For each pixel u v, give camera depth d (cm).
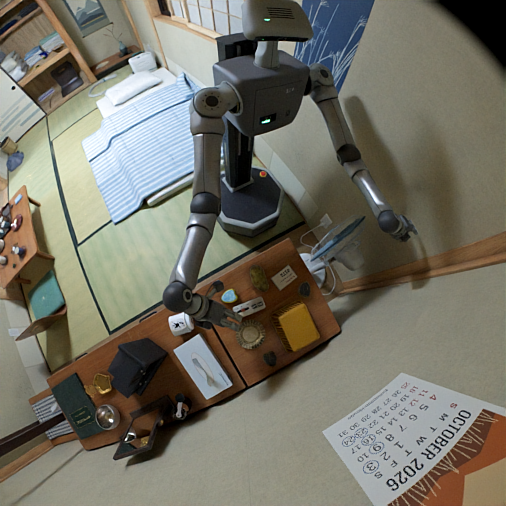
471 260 41.7
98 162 178.7
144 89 172.6
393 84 33.7
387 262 93.8
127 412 85.7
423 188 51.2
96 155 176.4
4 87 113.1
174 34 107.6
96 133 179.0
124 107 171.3
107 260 172.0
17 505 37.0
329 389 49.4
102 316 169.1
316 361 71.3
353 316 89.7
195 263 55.9
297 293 82.8
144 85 167.5
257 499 26.6
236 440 50.2
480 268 35.6
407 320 51.5
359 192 87.6
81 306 171.7
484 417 10.7
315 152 99.2
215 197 63.2
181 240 167.1
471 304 30.3
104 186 173.6
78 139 188.9
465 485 6.4
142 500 36.8
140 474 50.4
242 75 42.5
